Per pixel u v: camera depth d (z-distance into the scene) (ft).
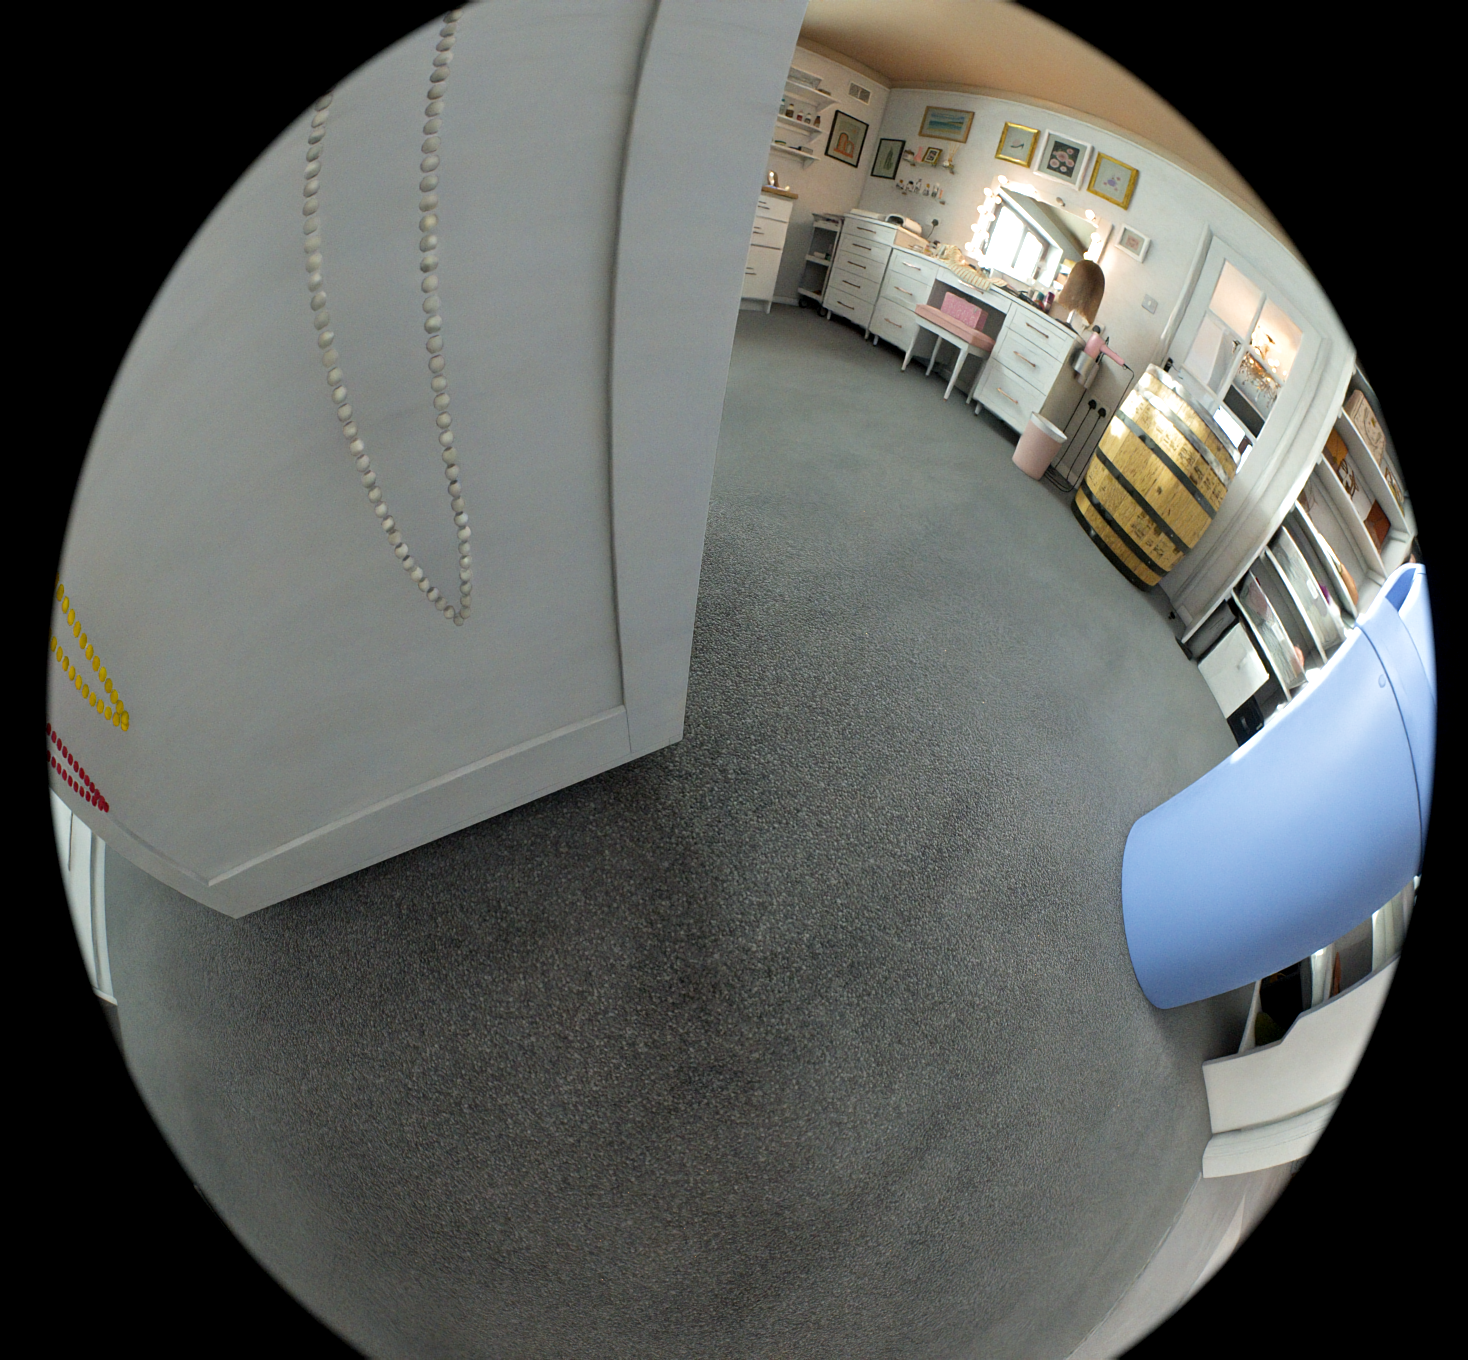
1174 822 1.790
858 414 4.764
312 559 0.490
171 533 0.192
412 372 0.406
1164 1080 1.296
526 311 0.441
